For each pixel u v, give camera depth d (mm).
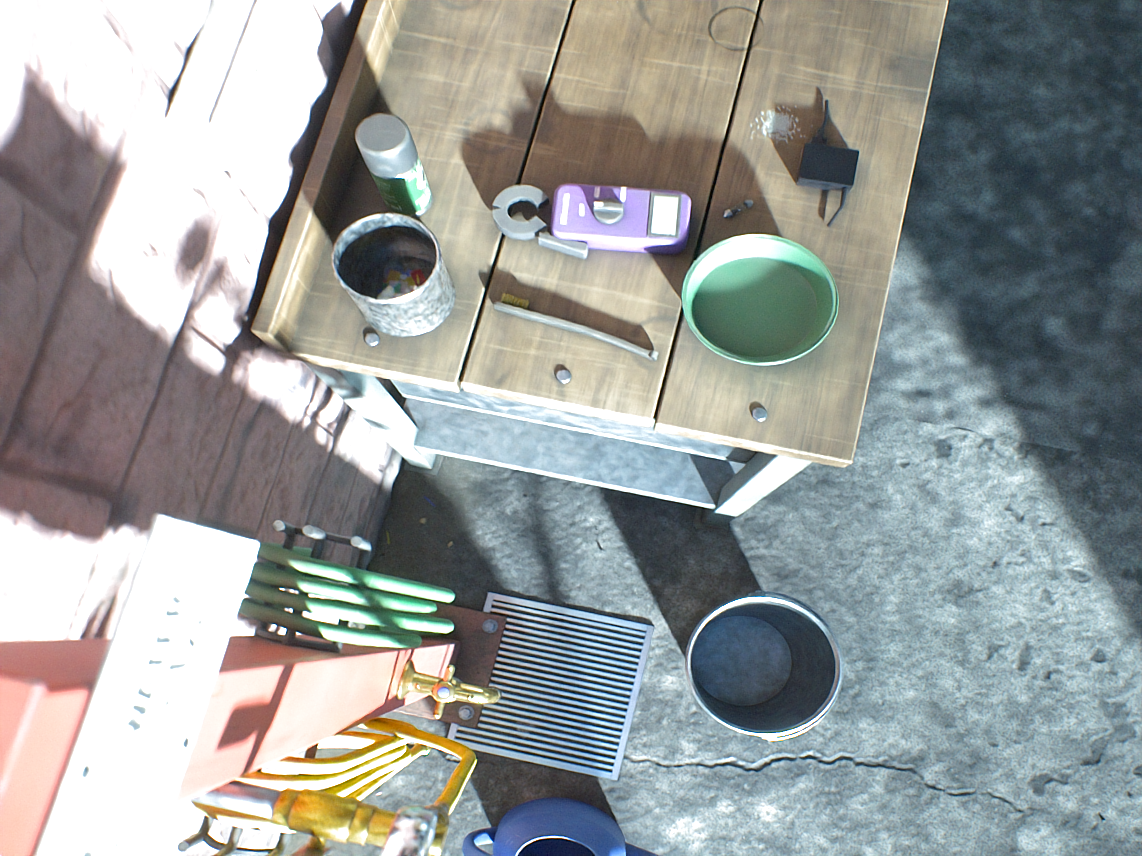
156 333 869
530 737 1833
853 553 1906
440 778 1822
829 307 1054
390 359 1085
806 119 1144
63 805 453
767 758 1826
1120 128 2096
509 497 1936
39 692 403
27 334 690
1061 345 1992
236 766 704
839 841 1791
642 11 1177
